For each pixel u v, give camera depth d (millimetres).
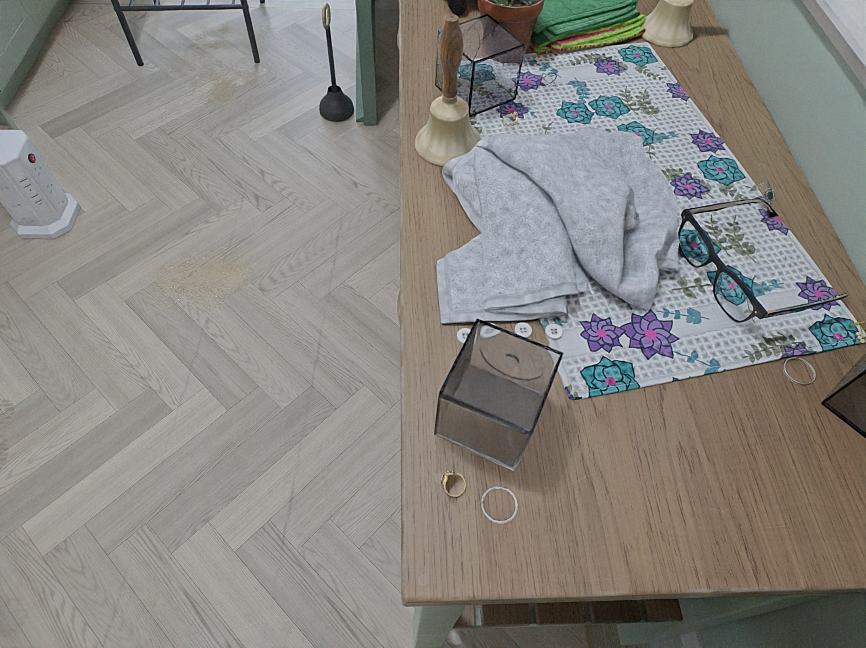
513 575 444
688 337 568
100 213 1690
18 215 1566
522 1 747
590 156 625
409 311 575
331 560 1195
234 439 1329
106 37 2173
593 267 575
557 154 601
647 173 643
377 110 2002
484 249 592
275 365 1439
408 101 759
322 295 1562
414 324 567
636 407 527
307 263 1620
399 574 1185
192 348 1456
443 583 439
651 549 459
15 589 1141
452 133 671
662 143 728
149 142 1866
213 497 1255
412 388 529
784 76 755
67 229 1639
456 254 603
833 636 674
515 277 575
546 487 483
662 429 517
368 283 1590
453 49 595
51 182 1576
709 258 586
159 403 1370
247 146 1874
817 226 664
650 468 496
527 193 590
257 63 2122
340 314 1530
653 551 458
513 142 601
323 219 1713
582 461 497
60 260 1590
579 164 605
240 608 1139
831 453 511
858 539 470
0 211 1679
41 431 1321
